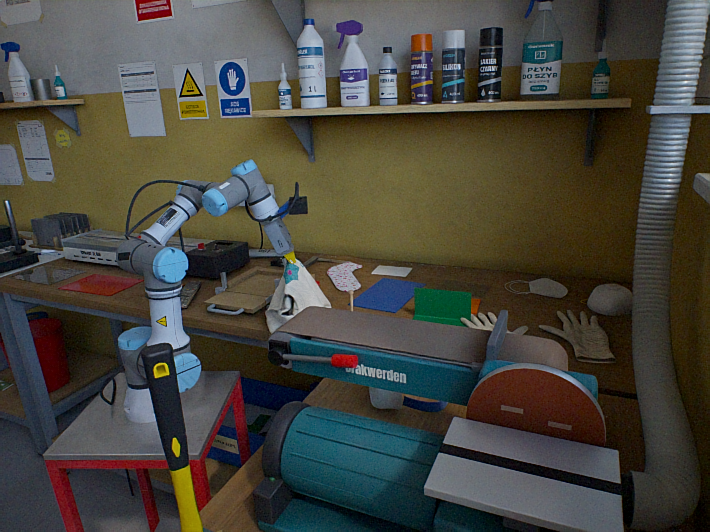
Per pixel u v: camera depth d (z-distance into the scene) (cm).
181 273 105.6
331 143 180.0
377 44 162.5
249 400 209.2
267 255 189.3
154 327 107.5
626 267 152.8
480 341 68.8
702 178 81.0
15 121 245.4
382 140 171.9
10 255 203.9
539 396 54.1
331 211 188.7
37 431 215.3
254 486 77.0
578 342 114.5
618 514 43.9
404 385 67.3
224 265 169.6
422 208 173.7
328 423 68.5
